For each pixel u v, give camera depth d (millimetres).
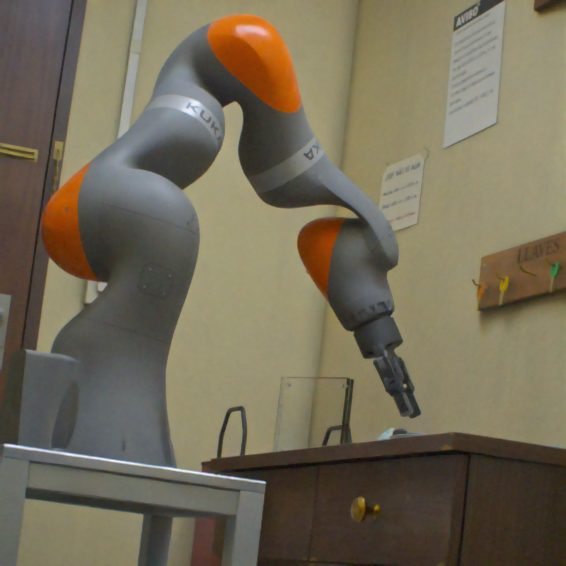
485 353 2868
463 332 2961
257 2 3621
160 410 2336
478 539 1926
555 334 2648
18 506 2106
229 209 3553
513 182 2866
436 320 3075
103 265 2348
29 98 3403
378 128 3487
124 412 2274
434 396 3033
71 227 2341
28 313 3363
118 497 2169
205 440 3488
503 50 2979
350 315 2738
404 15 3447
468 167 3045
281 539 2413
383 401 3245
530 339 2724
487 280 2873
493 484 1940
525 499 1955
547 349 2665
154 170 2462
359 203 2712
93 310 2312
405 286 3231
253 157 2669
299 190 2678
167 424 2345
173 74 2608
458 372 2956
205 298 3515
